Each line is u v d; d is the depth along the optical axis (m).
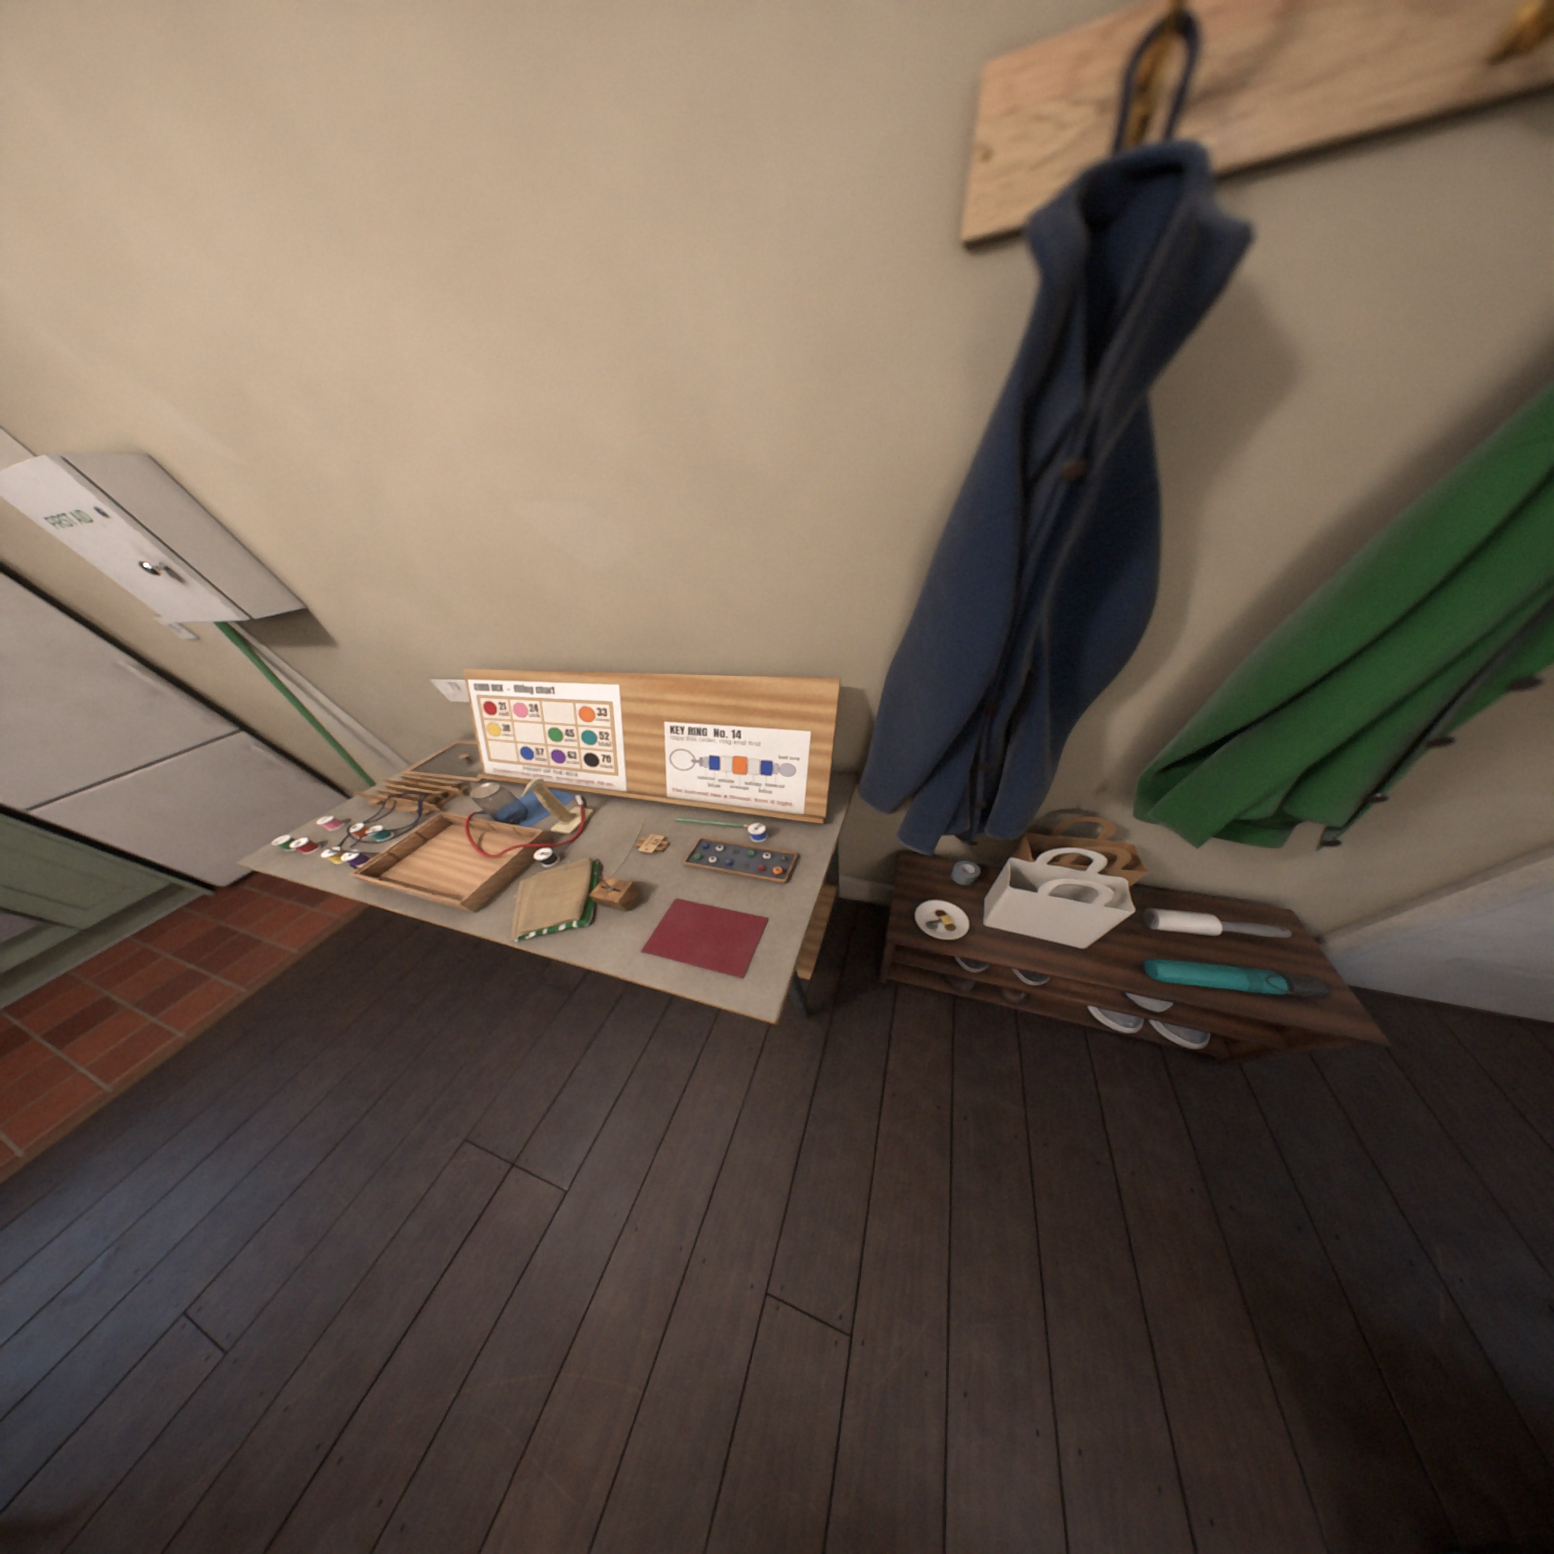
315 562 0.888
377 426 0.624
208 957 1.504
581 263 0.433
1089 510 0.416
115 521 0.781
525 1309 0.761
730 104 0.339
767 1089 1.001
